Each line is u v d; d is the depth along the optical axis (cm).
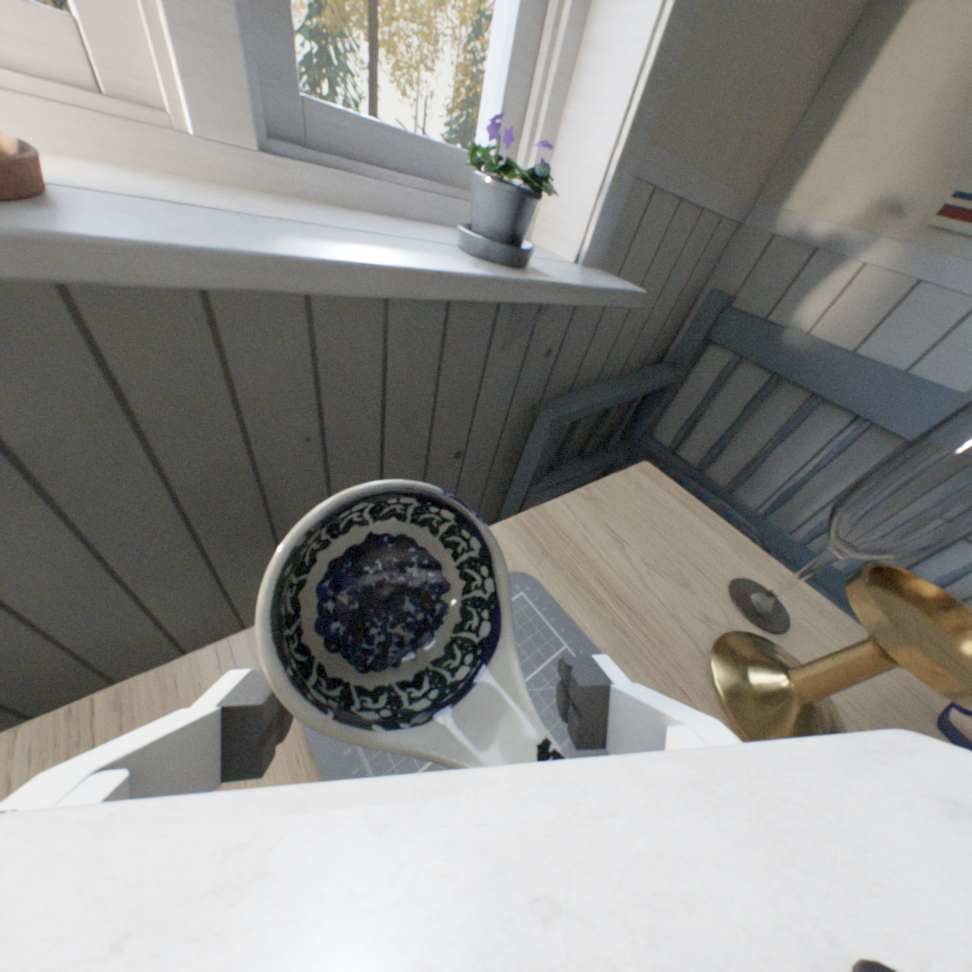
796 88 65.0
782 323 82.7
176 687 18.9
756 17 51.0
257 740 7.9
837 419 80.1
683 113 54.3
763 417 90.6
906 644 17.4
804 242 75.8
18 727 16.5
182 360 37.7
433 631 11.7
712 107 56.7
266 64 37.6
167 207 28.7
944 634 19.8
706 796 5.1
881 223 67.6
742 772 5.5
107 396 36.0
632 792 5.1
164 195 30.8
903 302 68.3
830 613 35.6
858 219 69.7
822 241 73.8
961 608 20.7
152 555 50.1
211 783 7.5
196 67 33.4
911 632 19.2
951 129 59.3
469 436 74.9
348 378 50.1
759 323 81.1
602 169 52.9
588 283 50.4
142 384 37.0
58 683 54.7
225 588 62.2
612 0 46.1
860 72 64.7
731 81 55.6
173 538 50.3
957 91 58.0
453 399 65.0
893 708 29.2
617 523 37.4
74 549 43.5
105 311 32.0
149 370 36.6
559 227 61.0
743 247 84.3
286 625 8.7
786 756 5.9
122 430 38.5
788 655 29.1
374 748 8.1
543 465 83.3
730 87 56.3
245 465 49.5
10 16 28.6
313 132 42.9
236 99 36.0
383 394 55.3
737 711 24.8
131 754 6.3
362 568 11.4
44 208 22.6
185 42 32.2
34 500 38.0
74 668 54.6
